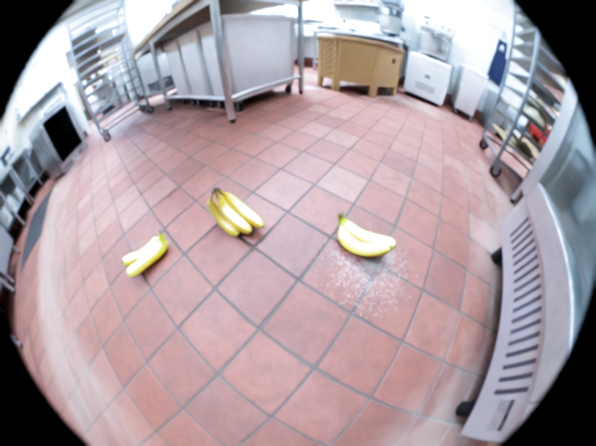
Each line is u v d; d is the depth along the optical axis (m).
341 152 0.807
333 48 1.189
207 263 0.489
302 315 0.406
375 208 0.602
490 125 1.339
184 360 0.319
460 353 0.283
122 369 0.256
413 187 0.669
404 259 0.482
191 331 0.370
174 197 0.658
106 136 1.229
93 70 0.708
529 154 0.504
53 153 0.822
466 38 0.957
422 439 0.147
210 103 1.273
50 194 0.857
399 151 0.835
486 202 0.621
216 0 0.432
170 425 0.189
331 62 1.311
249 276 0.468
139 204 0.644
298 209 0.604
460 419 0.143
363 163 0.758
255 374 0.317
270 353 0.350
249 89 1.005
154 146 0.975
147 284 0.438
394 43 1.639
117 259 0.479
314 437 0.212
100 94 2.707
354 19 1.788
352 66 1.271
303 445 0.197
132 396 0.211
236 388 0.292
